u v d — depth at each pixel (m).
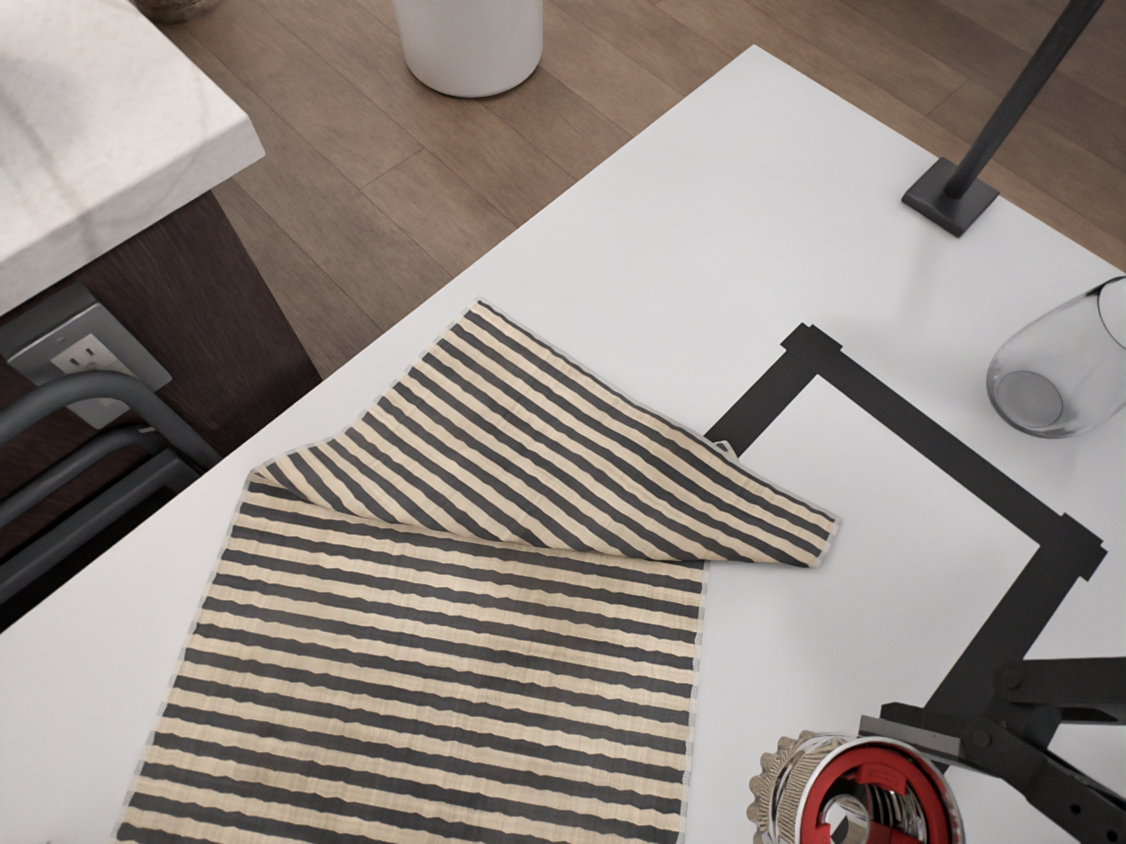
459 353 0.580
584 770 0.454
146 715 0.466
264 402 0.802
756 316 0.600
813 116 0.698
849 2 1.868
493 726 0.464
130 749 0.458
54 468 0.620
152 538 0.515
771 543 0.507
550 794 0.448
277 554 0.510
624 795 0.449
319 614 0.493
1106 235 1.557
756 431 0.556
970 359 0.585
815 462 0.546
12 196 0.471
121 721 0.464
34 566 0.626
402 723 0.464
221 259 0.625
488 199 1.578
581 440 0.546
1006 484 0.540
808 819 0.220
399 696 0.471
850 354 0.586
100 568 0.506
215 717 0.465
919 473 0.543
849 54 1.786
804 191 0.658
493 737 0.462
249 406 0.788
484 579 0.504
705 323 0.597
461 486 0.523
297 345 0.776
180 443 0.657
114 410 0.614
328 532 0.517
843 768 0.226
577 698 0.472
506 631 0.489
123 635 0.487
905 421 0.561
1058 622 0.498
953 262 0.626
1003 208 0.652
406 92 1.713
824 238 0.636
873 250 0.631
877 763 0.229
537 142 1.651
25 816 0.441
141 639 0.486
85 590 0.499
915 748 0.231
